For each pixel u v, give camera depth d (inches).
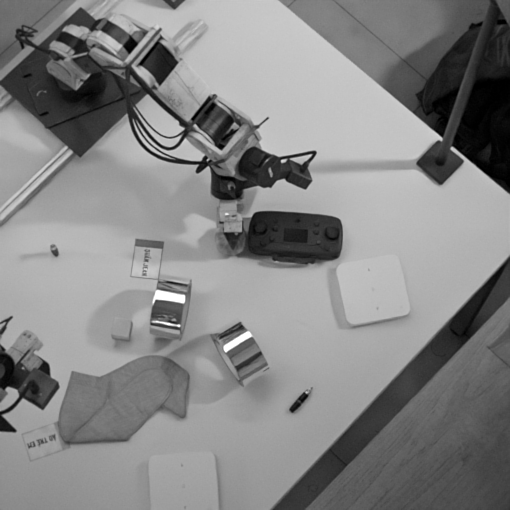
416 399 96.08
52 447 94.69
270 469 94.31
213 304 97.53
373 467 94.77
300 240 97.39
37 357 83.97
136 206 99.55
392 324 97.13
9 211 98.59
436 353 127.61
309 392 95.38
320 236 97.47
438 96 126.39
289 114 101.53
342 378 96.06
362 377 96.08
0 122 101.34
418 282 97.98
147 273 98.13
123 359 96.43
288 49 102.97
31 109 100.51
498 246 98.72
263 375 94.22
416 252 98.60
